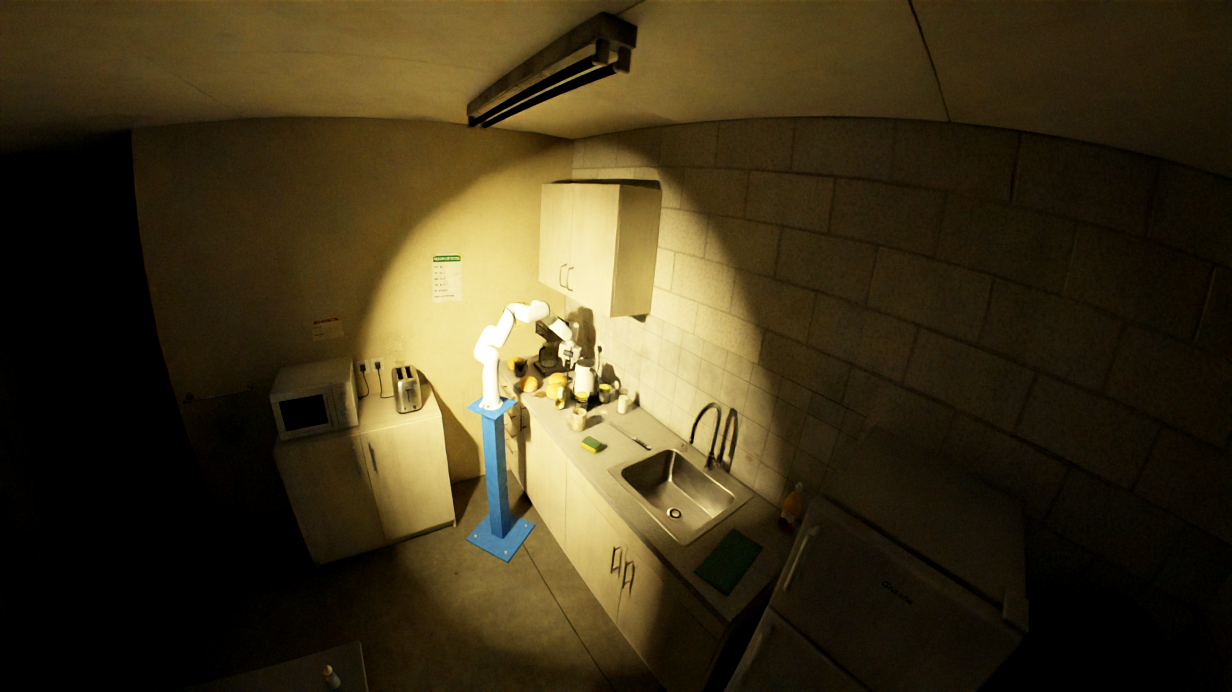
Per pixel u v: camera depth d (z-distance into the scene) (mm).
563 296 2911
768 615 913
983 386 851
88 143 898
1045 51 354
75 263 1538
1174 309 384
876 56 642
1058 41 314
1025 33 346
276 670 763
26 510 703
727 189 1587
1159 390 424
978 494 779
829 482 856
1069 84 387
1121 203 474
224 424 1612
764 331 1532
